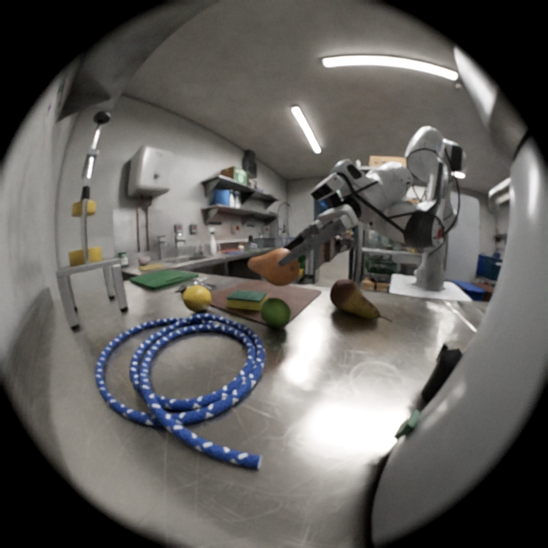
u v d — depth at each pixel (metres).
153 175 0.983
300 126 1.692
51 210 0.360
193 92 0.900
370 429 0.092
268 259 0.279
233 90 0.989
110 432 0.060
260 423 0.113
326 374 0.172
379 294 0.428
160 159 0.993
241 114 1.413
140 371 0.140
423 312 0.289
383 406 0.112
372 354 0.195
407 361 0.165
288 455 0.081
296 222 4.209
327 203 0.295
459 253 1.356
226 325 0.293
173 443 0.078
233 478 0.059
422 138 0.241
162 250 1.439
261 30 0.307
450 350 0.095
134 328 0.233
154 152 0.923
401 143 1.579
